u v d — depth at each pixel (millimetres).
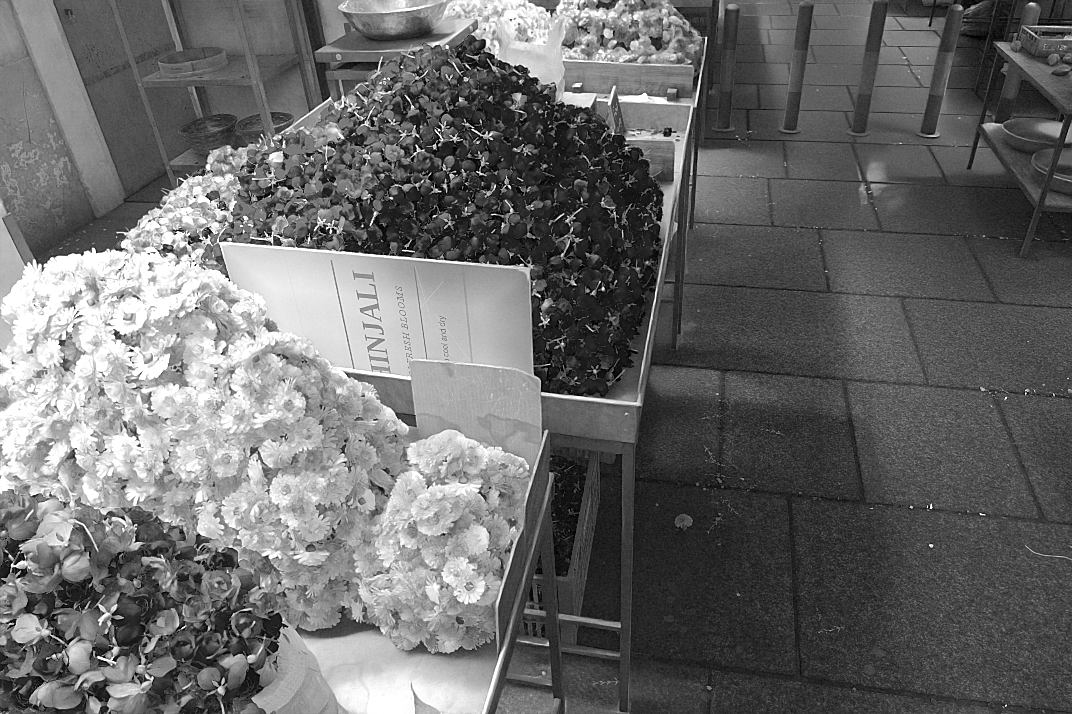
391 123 1406
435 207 1374
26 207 3941
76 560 686
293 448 959
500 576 1089
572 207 1419
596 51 2877
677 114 2453
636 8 2970
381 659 1034
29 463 963
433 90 1438
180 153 5076
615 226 1491
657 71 2800
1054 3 6683
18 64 3804
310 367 1013
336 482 975
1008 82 4405
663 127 2488
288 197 1414
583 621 1605
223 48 3614
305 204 1355
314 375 995
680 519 2216
